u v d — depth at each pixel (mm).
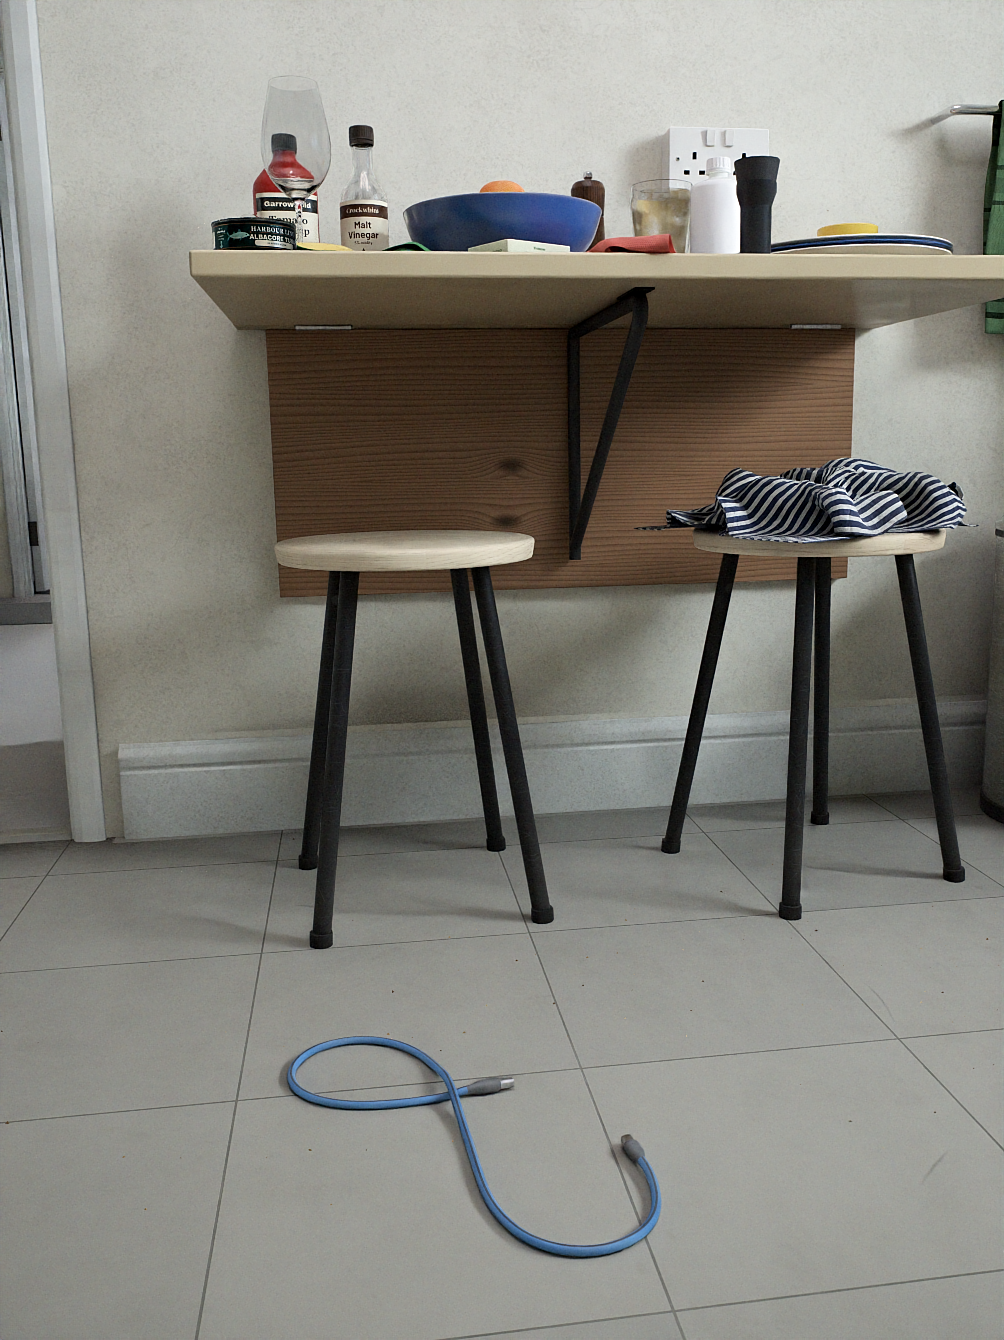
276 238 1155
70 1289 782
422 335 1631
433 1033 1118
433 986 1216
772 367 1712
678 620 1780
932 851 1592
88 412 1603
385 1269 796
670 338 1682
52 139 1538
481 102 1608
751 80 1656
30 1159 928
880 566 1812
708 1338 729
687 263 1193
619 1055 1071
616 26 1616
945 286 1288
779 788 1837
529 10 1596
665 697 1798
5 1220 854
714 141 1620
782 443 1734
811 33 1656
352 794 1738
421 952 1299
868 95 1683
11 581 4676
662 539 1733
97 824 1689
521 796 1360
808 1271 787
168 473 1633
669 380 1693
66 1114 990
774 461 1737
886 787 1864
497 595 1732
